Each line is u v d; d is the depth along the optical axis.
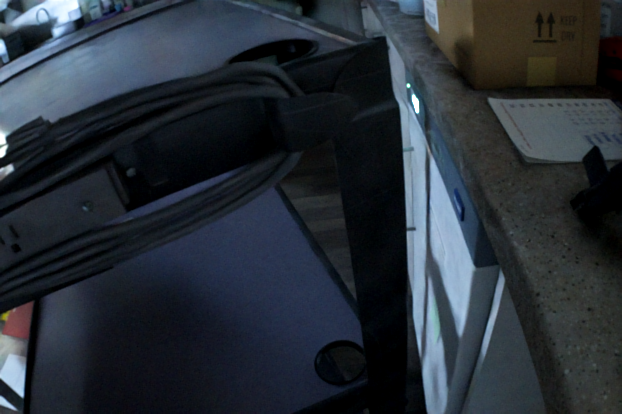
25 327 1.195
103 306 0.657
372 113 0.261
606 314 0.219
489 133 0.419
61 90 0.369
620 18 0.578
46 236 0.202
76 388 0.522
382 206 0.306
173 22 0.530
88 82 0.357
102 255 0.229
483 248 0.433
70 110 0.292
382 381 0.455
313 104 0.218
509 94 0.487
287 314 0.586
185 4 0.703
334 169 2.102
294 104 0.215
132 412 0.484
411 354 1.213
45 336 0.615
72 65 0.485
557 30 0.442
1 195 0.197
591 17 0.420
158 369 0.539
